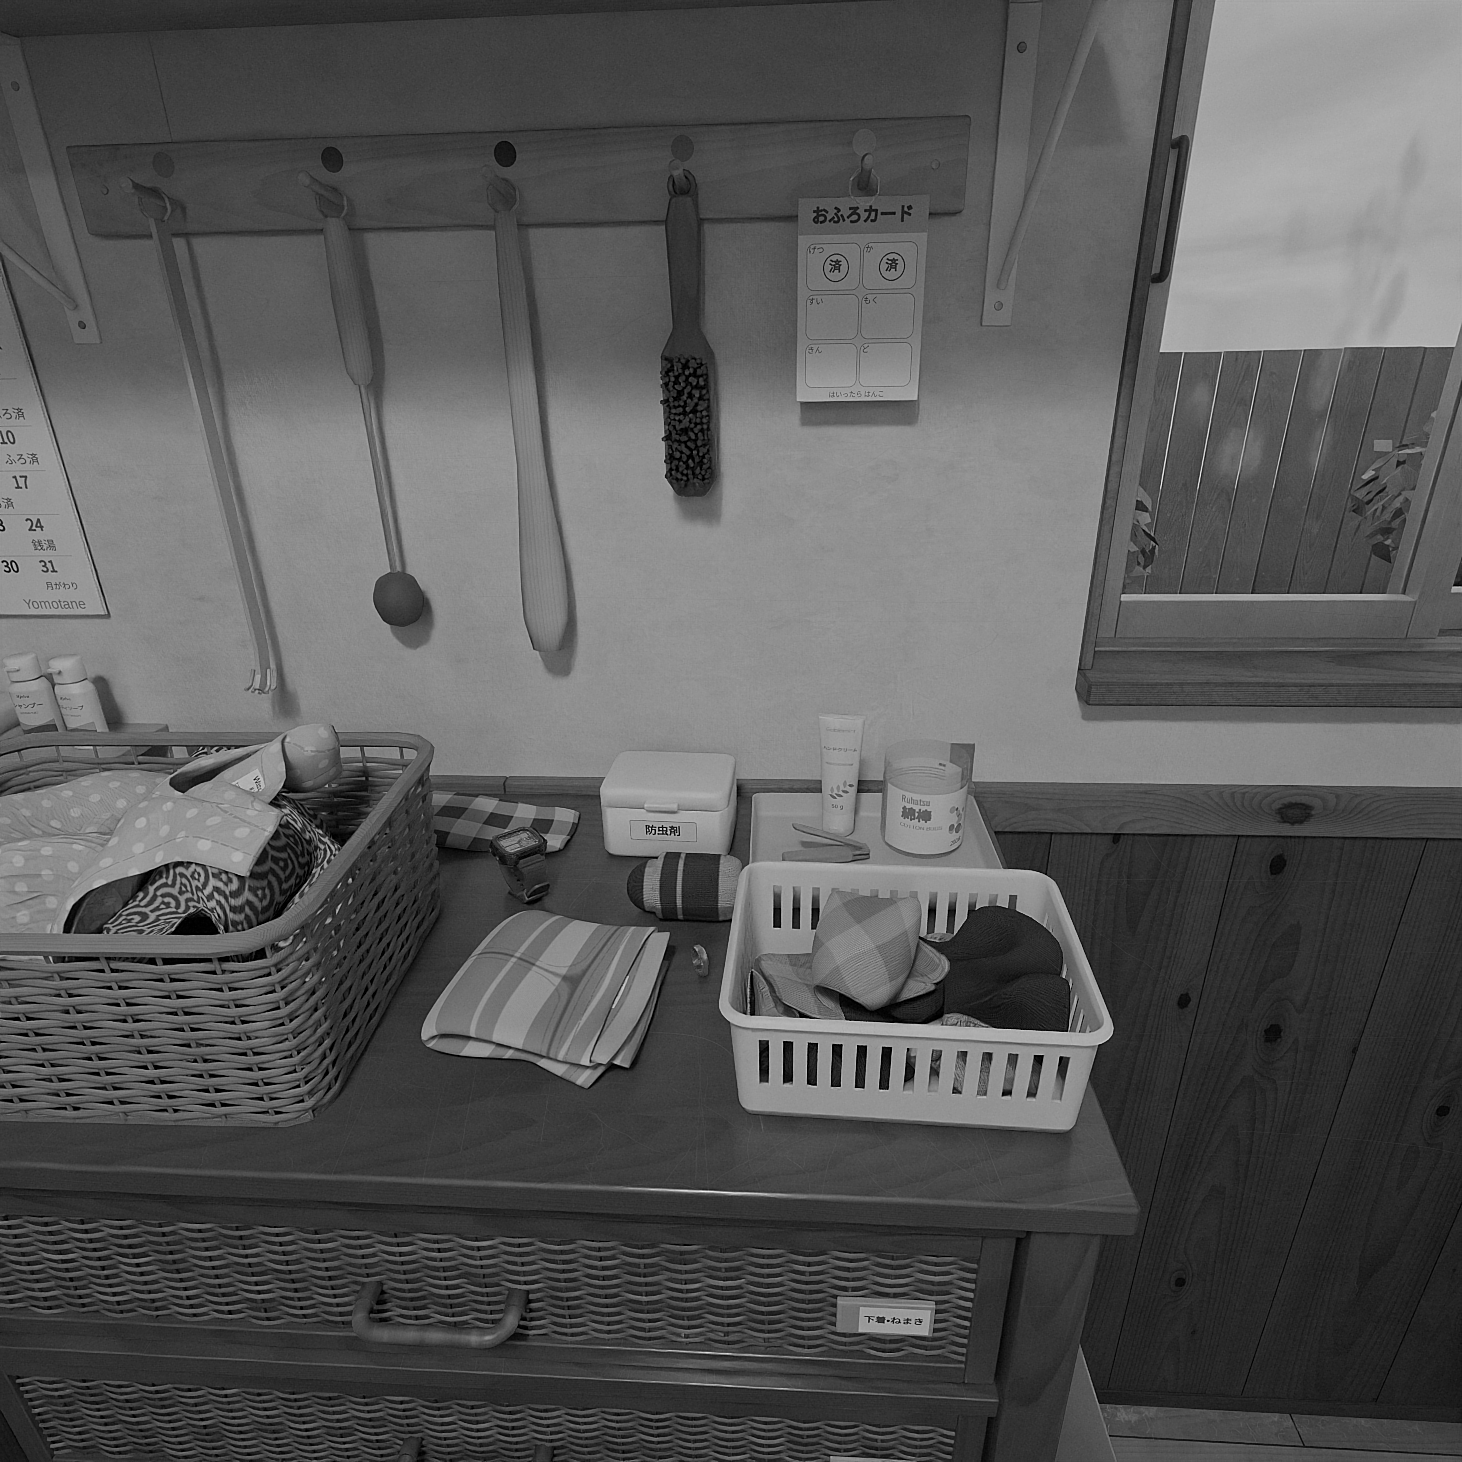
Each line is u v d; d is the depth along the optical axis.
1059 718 0.908
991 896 0.744
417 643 0.918
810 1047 0.550
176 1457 0.724
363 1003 0.615
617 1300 0.611
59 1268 0.638
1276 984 1.011
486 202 0.741
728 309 0.777
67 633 0.937
